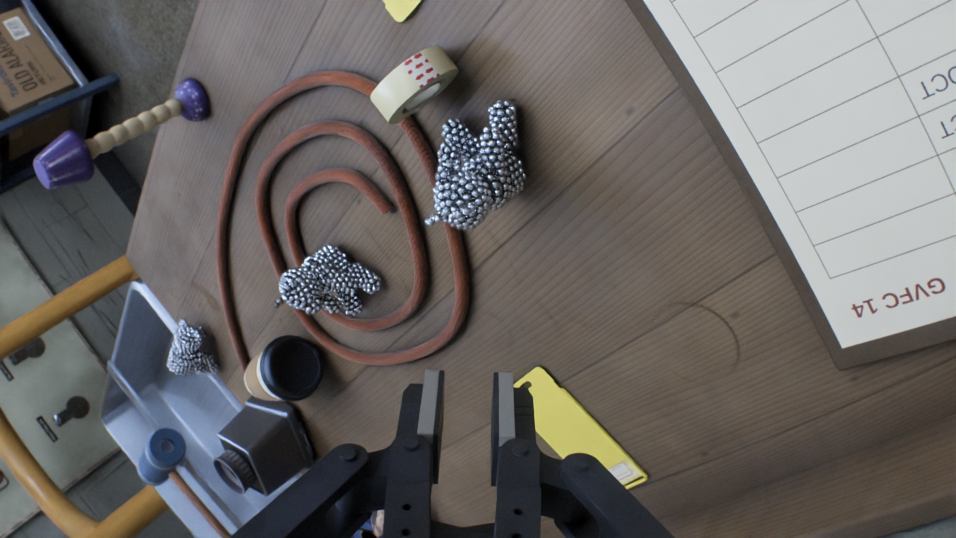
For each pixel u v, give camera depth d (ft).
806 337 1.353
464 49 1.494
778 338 1.393
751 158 1.207
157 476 3.858
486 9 1.414
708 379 1.546
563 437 1.903
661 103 1.300
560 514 0.717
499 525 0.614
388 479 0.681
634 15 1.243
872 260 1.158
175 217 2.594
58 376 7.378
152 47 7.317
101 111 8.701
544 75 1.415
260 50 1.865
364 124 1.776
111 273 7.006
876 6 0.960
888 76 1.000
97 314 8.001
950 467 1.105
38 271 7.822
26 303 7.518
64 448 7.078
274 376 2.286
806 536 1.292
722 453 1.624
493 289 1.799
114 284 7.032
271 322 2.535
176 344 2.808
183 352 2.829
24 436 6.898
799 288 1.271
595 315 1.648
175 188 2.491
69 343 7.603
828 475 1.408
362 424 2.512
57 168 1.772
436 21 1.498
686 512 1.769
